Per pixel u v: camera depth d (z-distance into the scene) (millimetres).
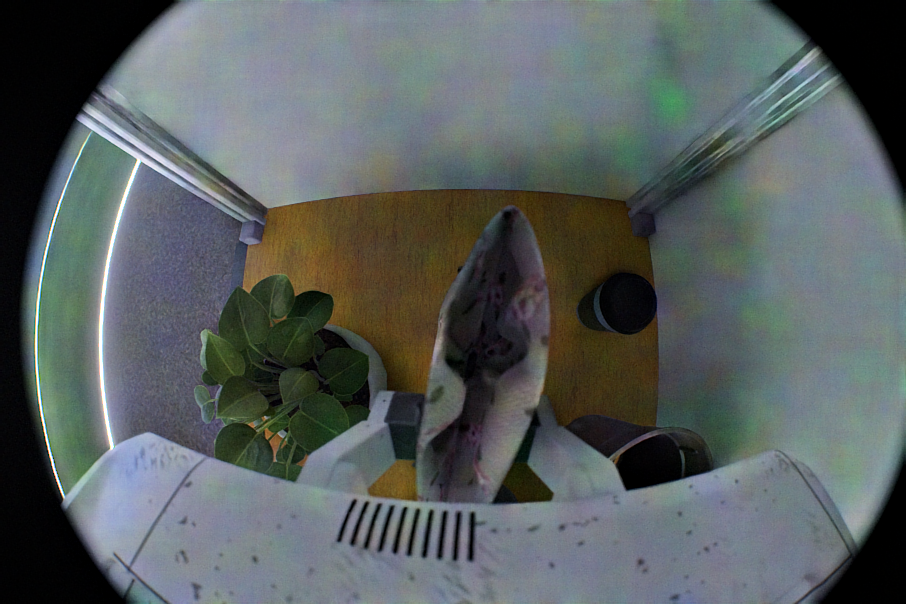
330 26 106
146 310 1031
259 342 164
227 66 106
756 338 201
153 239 1057
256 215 334
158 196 1074
